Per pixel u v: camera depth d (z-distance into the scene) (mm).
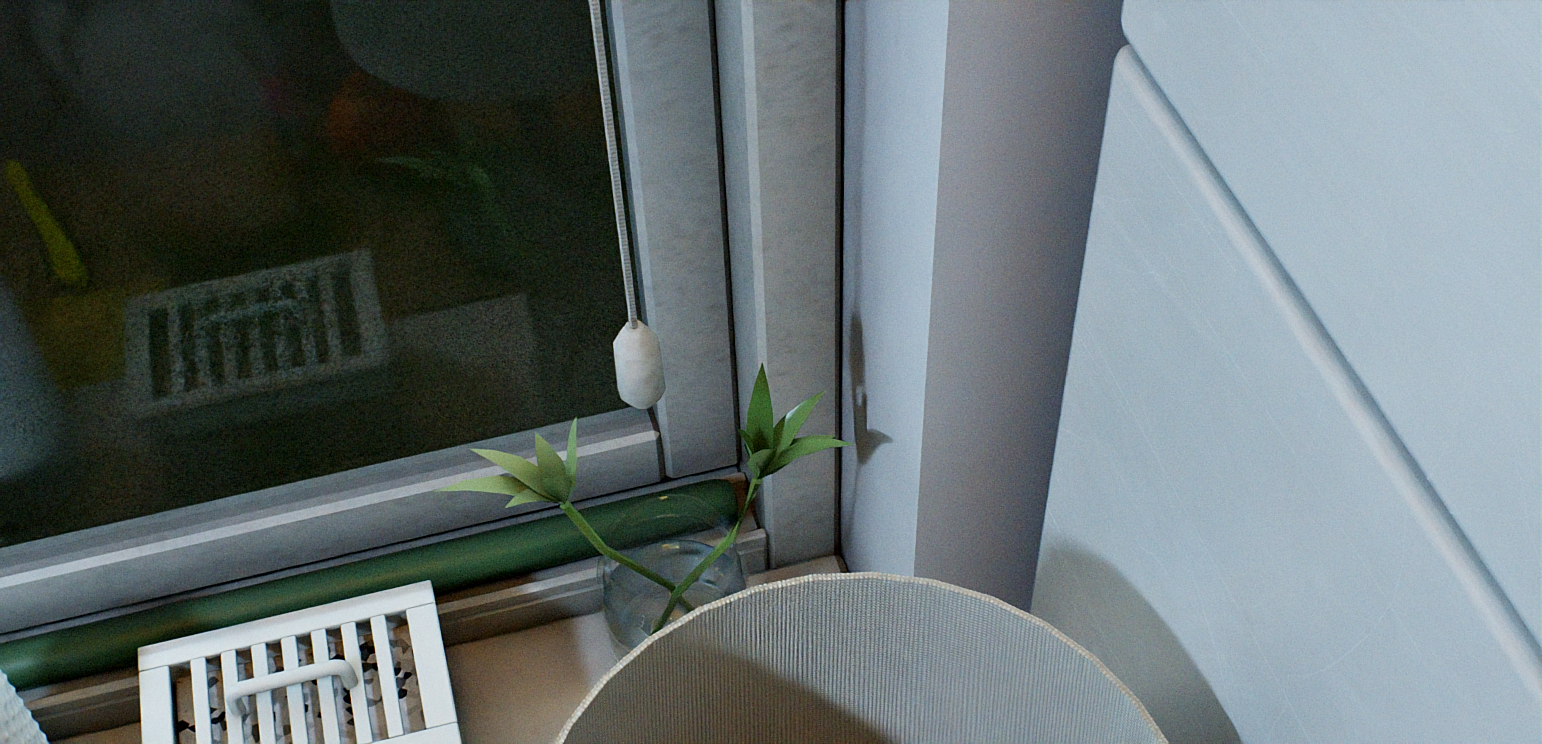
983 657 501
